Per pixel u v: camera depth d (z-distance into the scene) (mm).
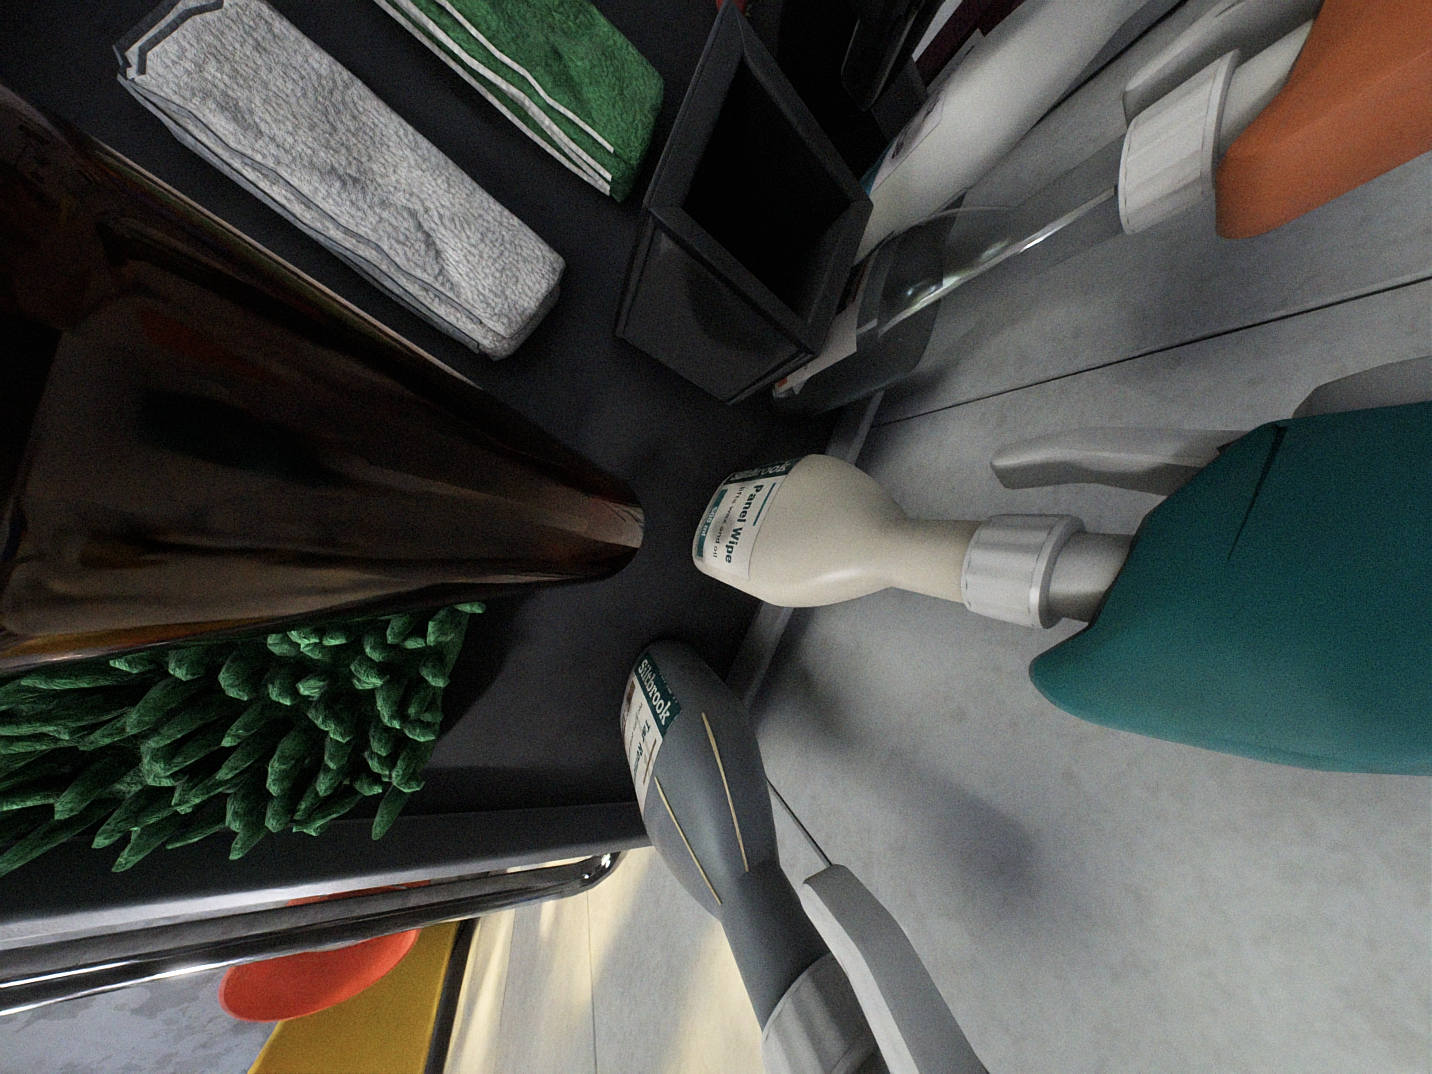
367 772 140
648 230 105
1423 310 102
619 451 198
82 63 96
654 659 206
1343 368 111
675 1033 232
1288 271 130
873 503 119
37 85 93
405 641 133
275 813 121
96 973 126
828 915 77
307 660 130
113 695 103
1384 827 81
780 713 272
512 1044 432
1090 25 131
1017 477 93
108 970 127
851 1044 70
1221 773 102
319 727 123
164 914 119
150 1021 682
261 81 102
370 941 707
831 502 129
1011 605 75
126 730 98
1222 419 131
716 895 107
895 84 227
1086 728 131
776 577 142
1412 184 112
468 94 138
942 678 182
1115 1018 101
